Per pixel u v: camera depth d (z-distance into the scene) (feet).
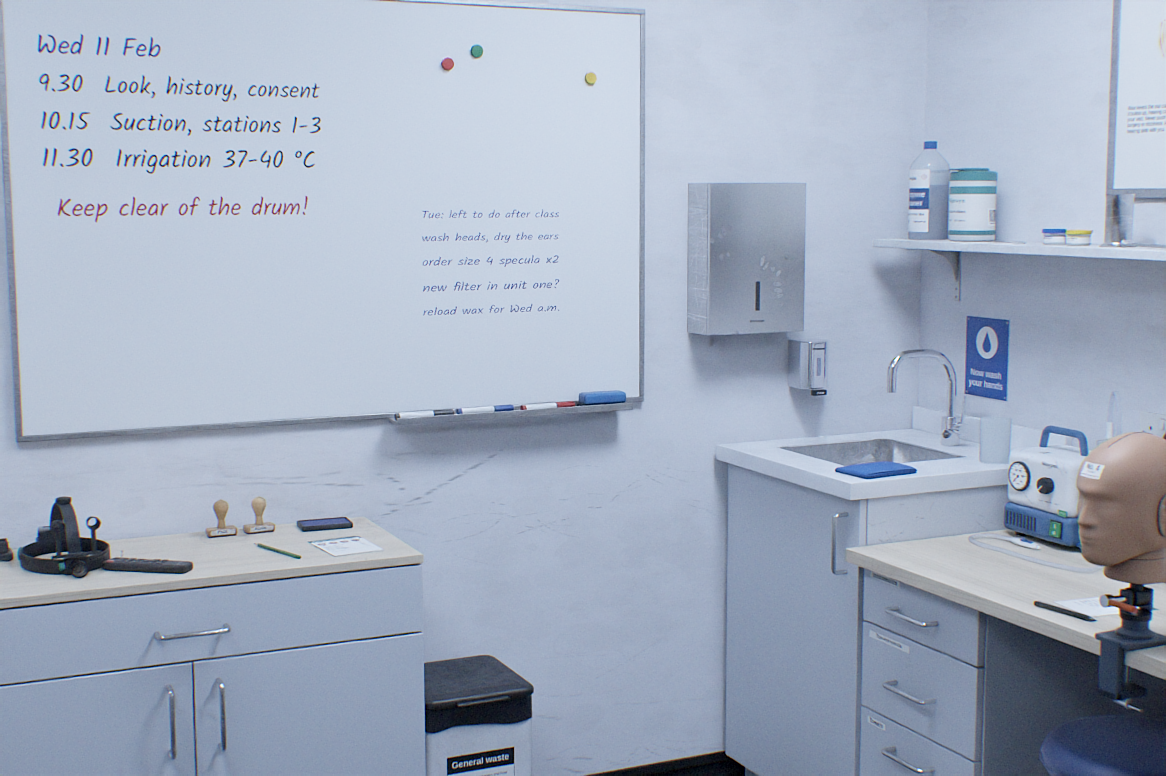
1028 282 11.861
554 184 11.493
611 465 12.007
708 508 12.429
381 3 10.777
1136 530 8.066
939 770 10.056
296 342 10.788
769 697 11.967
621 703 12.286
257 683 9.578
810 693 11.426
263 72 10.481
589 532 11.991
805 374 12.428
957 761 9.880
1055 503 10.582
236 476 10.752
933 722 10.087
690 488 12.336
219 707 9.491
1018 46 11.820
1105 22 10.983
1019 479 10.874
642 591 12.253
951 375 12.162
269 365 10.725
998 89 12.055
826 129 12.506
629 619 12.231
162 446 10.511
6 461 10.090
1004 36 11.958
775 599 11.807
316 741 9.786
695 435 12.301
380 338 11.048
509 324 11.464
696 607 12.486
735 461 12.054
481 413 11.213
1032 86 11.703
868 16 12.557
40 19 9.841
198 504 10.661
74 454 10.269
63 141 9.982
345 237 10.855
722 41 12.008
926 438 12.597
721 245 11.802
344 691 9.829
